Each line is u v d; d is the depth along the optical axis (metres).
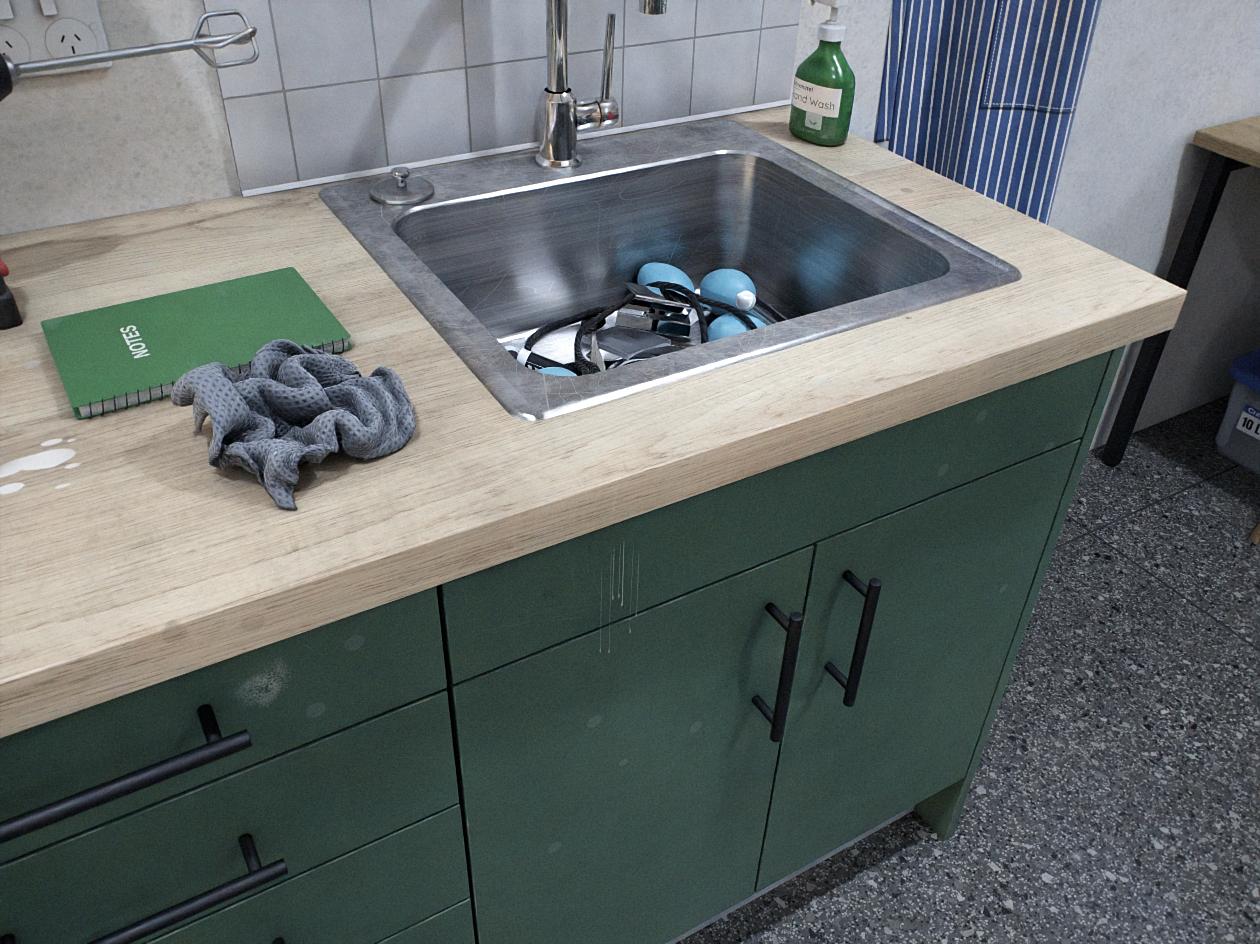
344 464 0.735
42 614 0.610
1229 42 1.844
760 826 1.216
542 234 1.182
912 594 1.110
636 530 0.830
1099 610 1.956
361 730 0.791
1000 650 1.297
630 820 1.060
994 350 0.890
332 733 0.780
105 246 1.003
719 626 0.959
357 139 1.139
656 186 1.230
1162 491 2.259
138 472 0.721
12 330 0.871
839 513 0.962
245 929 0.844
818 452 0.897
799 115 1.284
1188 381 2.441
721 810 1.147
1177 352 2.340
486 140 1.216
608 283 1.260
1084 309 0.955
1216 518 2.189
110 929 0.766
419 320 0.904
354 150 1.143
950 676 1.263
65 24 0.946
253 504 0.697
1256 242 2.262
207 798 0.747
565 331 1.241
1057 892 1.489
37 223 1.029
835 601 1.039
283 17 1.037
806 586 0.998
